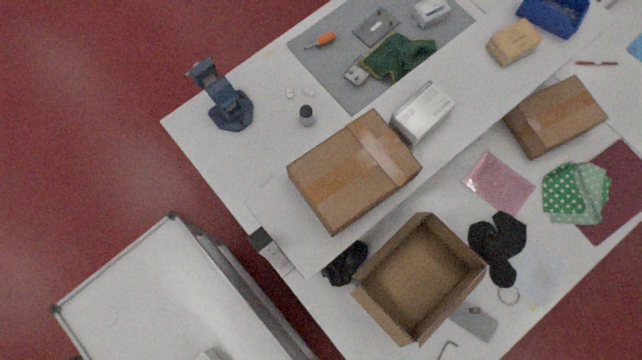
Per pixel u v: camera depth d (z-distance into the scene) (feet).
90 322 4.363
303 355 5.263
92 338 4.320
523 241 4.414
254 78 4.955
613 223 4.469
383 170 3.164
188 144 4.727
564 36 3.763
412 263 4.348
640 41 5.073
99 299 4.426
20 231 7.435
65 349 6.899
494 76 3.693
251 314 4.382
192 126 4.787
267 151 4.703
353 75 4.942
